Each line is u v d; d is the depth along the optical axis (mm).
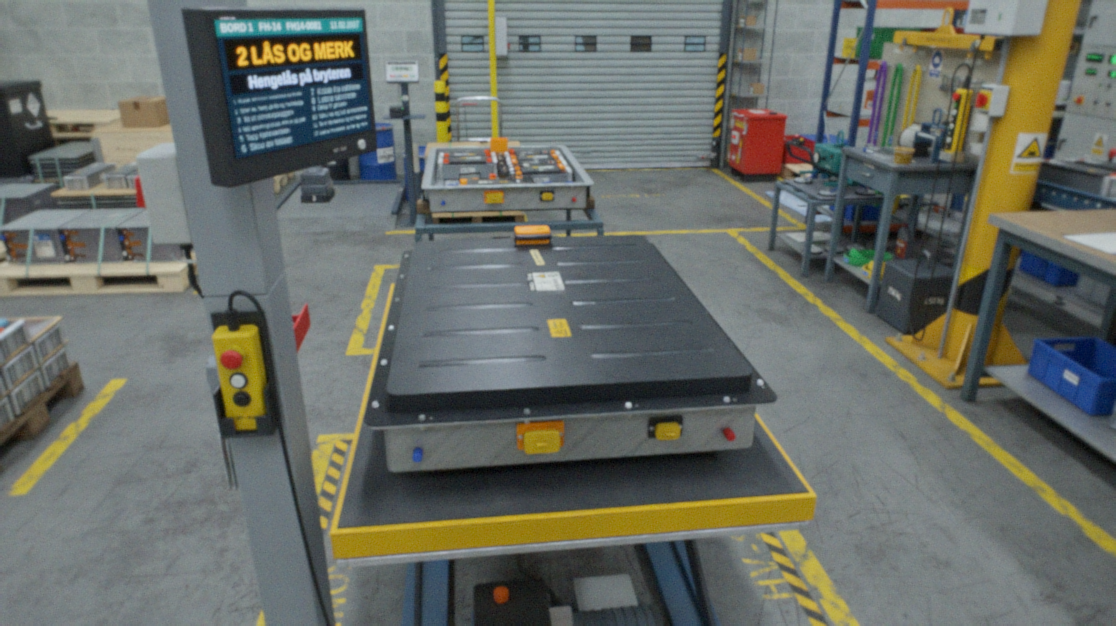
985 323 3370
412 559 1584
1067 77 7079
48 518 2686
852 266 4815
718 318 4456
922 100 4877
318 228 6166
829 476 2955
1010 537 2620
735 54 8252
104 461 3023
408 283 2189
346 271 5206
